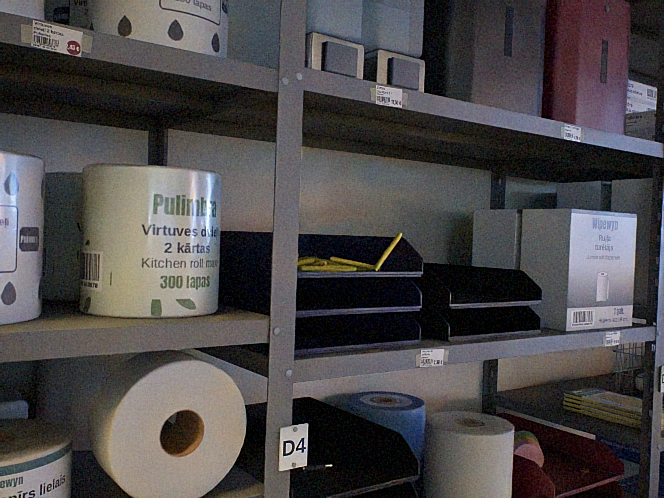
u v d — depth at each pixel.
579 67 1.341
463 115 1.101
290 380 0.918
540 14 1.266
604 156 1.609
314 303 1.117
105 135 1.248
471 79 1.166
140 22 0.846
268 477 0.904
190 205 0.879
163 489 0.841
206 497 0.884
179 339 0.824
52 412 1.052
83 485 0.910
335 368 0.967
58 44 0.728
